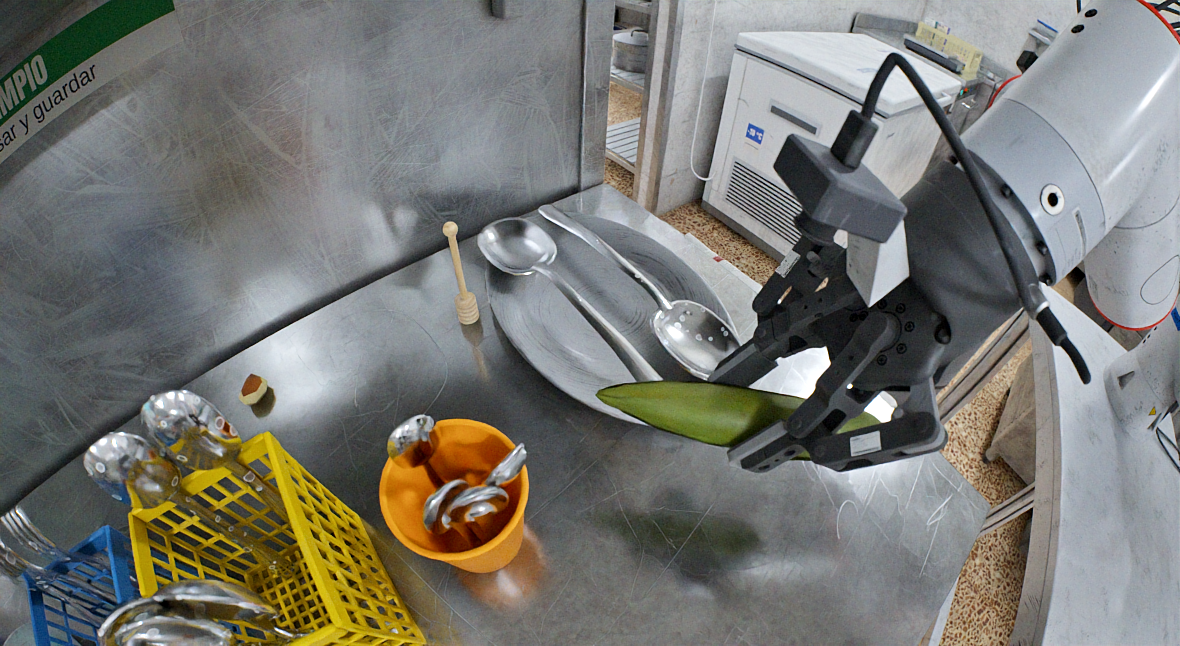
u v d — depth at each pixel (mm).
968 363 1500
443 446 264
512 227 480
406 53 337
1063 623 205
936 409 151
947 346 149
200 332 359
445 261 486
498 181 499
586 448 351
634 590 280
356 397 372
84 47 145
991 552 990
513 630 260
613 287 457
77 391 272
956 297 139
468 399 376
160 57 200
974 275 132
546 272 419
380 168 397
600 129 532
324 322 426
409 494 253
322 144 343
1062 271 116
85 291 244
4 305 175
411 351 406
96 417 301
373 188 406
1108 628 177
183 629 110
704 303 433
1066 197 101
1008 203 122
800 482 331
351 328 422
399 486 242
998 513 796
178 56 210
